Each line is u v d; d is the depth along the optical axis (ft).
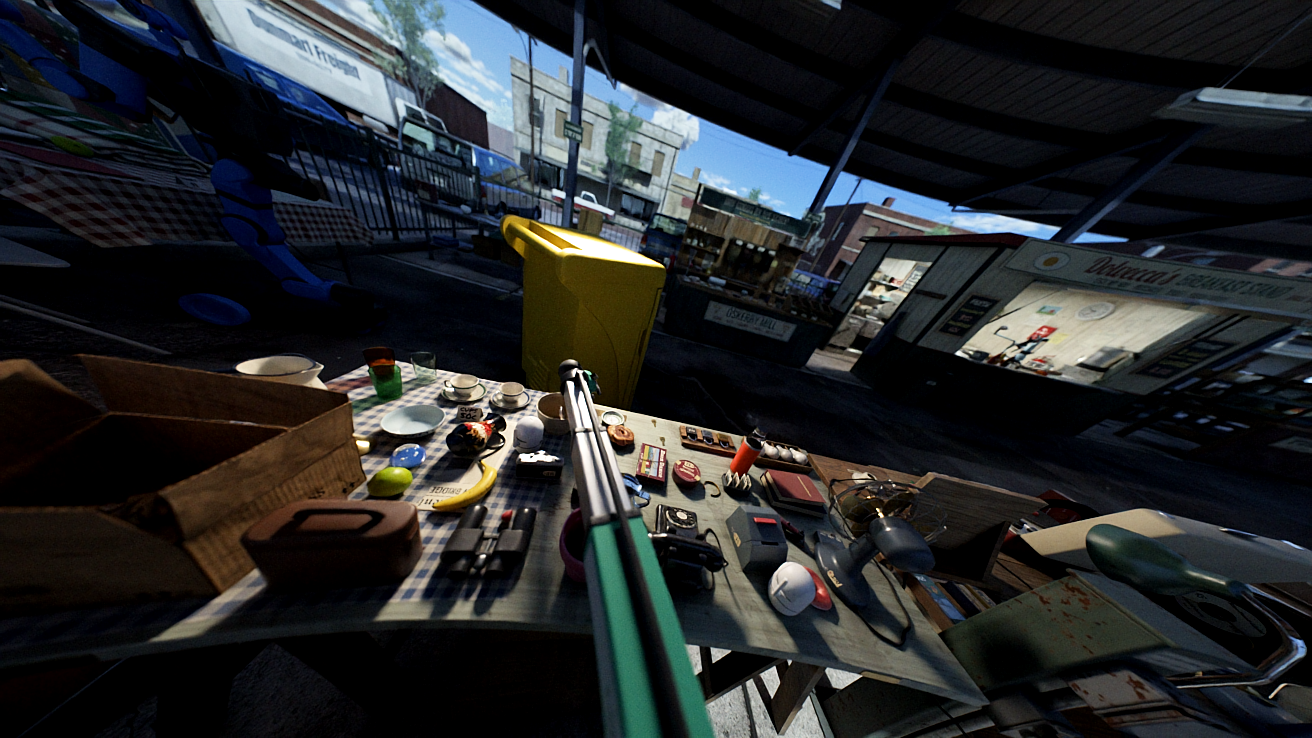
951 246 15.291
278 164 6.597
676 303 14.388
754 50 19.922
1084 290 13.028
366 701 2.828
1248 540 3.289
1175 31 17.096
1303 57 18.376
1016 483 11.551
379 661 2.850
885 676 2.374
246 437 2.185
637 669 1.111
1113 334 18.645
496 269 16.524
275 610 1.815
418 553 2.039
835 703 3.973
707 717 1.075
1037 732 2.680
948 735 3.133
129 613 1.778
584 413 2.347
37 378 1.920
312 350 7.122
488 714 3.088
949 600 5.708
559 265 4.321
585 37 16.981
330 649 2.466
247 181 6.511
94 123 6.822
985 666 2.830
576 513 2.253
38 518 1.402
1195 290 14.677
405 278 11.950
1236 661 2.262
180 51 5.657
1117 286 14.431
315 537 1.670
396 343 8.160
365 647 2.720
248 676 3.283
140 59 5.403
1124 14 16.440
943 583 6.087
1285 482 20.368
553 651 3.211
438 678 3.399
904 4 16.164
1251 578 3.490
